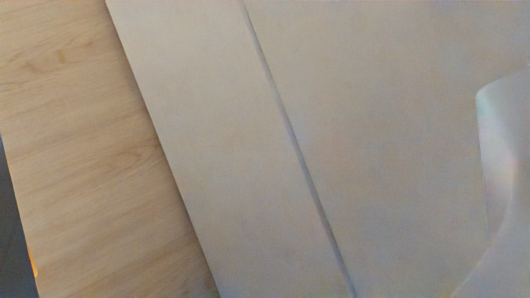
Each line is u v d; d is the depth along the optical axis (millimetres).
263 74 1693
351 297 1710
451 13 1529
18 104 1663
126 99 1813
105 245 1714
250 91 1712
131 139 1801
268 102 1700
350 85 1634
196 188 1808
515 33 1490
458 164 1577
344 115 1651
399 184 1632
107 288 1698
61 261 1651
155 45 1782
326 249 1710
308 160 1701
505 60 1506
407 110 1597
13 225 113
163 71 1786
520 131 65
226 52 1717
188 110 1780
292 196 1719
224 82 1732
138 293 1737
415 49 1569
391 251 1665
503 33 1499
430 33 1552
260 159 1732
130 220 1760
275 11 1668
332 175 1686
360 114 1637
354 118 1644
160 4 1758
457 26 1529
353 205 1680
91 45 1789
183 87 1774
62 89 1727
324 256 1715
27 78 1686
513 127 67
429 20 1548
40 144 1674
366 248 1686
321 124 1674
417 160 1608
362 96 1628
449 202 1598
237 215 1780
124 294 1717
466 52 1532
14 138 1644
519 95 76
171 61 1774
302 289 1750
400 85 1594
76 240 1678
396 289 1676
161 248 1791
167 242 1802
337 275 1711
